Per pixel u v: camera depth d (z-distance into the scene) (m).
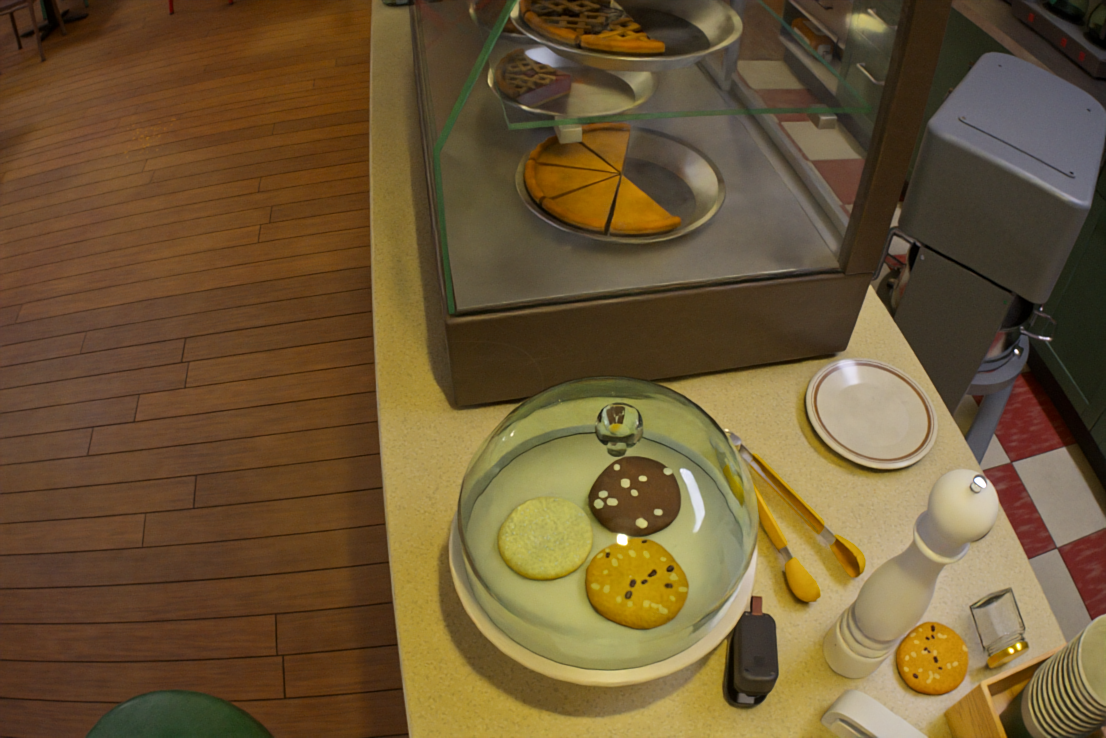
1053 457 2.000
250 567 1.771
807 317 0.925
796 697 0.689
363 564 1.795
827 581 0.778
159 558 1.767
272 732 1.486
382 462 0.887
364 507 1.905
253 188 2.857
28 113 3.498
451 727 0.672
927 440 0.885
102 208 2.806
